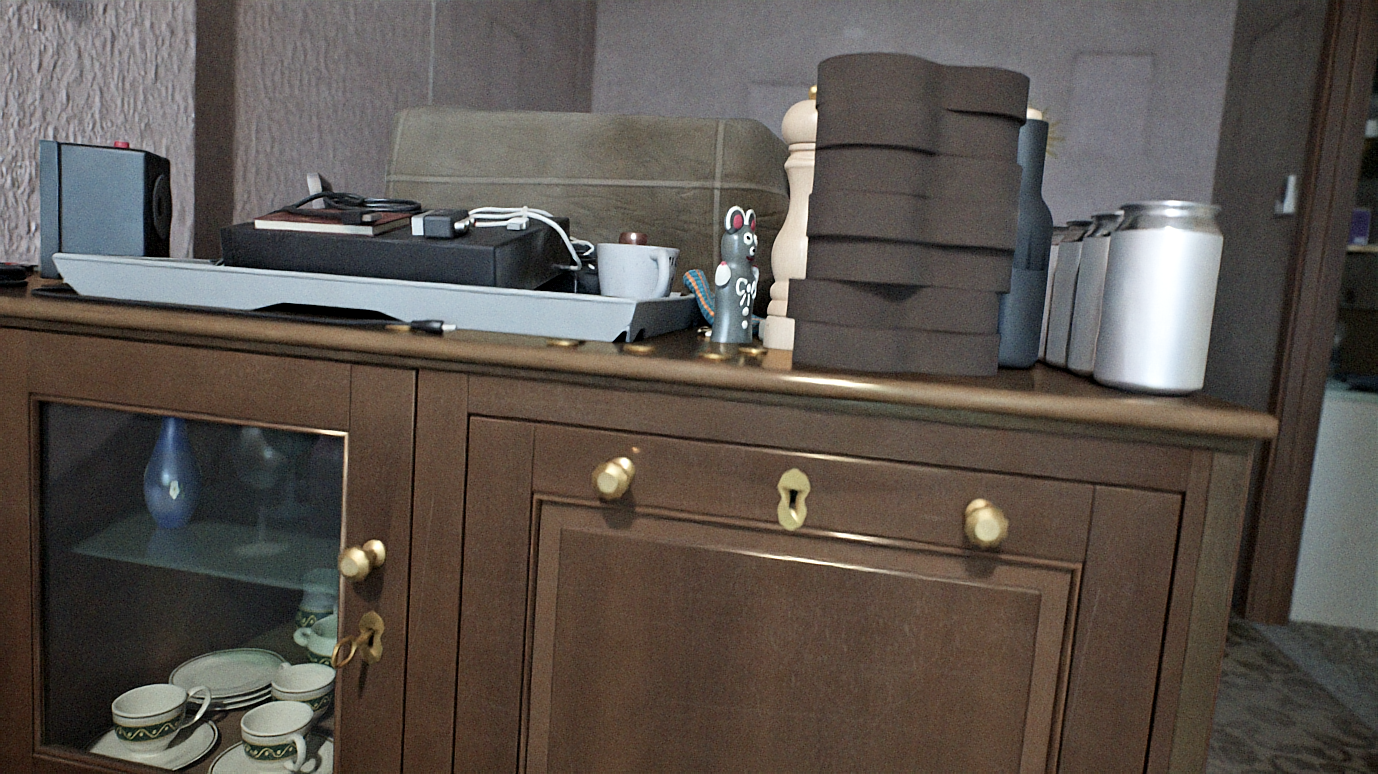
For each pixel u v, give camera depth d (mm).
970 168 589
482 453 624
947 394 535
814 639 587
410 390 632
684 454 592
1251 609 2758
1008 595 557
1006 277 611
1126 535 536
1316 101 2633
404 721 663
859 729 586
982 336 604
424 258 712
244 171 1826
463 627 640
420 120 1111
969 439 551
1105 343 581
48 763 736
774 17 3730
